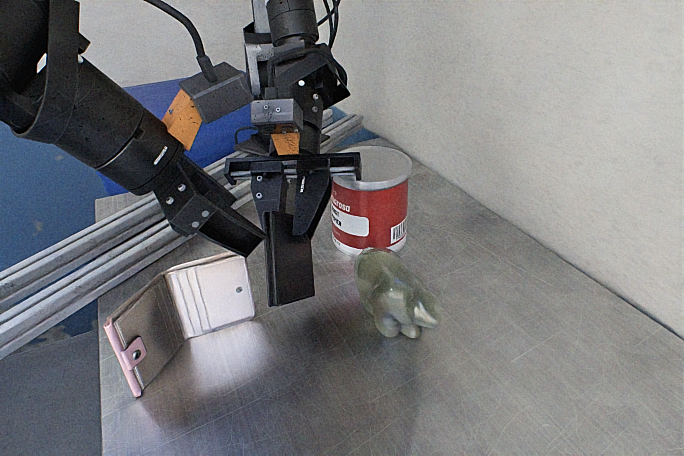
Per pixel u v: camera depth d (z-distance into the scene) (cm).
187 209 29.9
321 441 38.5
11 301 53.8
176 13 30.5
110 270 54.9
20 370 153.9
